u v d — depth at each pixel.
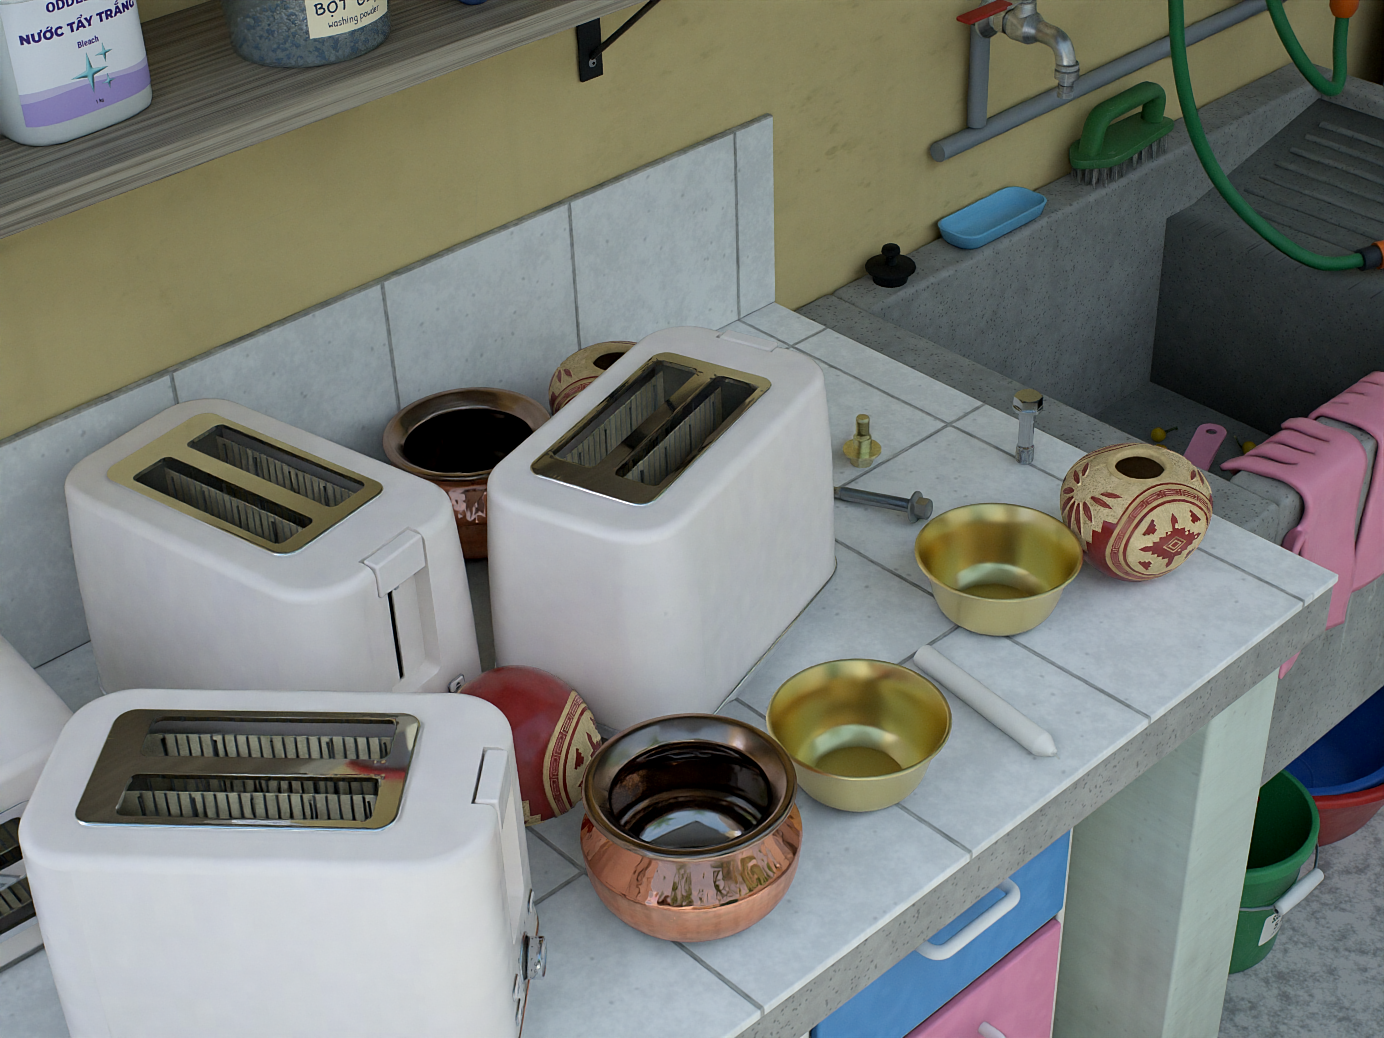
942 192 2.206
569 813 1.476
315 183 1.637
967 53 2.139
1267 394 2.410
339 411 1.736
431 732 1.251
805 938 1.371
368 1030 1.222
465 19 1.453
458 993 1.207
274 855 1.168
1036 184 2.319
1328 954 2.406
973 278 2.193
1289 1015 2.334
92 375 1.567
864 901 1.396
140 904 1.180
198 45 1.431
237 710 1.268
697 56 1.872
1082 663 1.595
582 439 1.601
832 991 1.380
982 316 2.233
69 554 1.605
